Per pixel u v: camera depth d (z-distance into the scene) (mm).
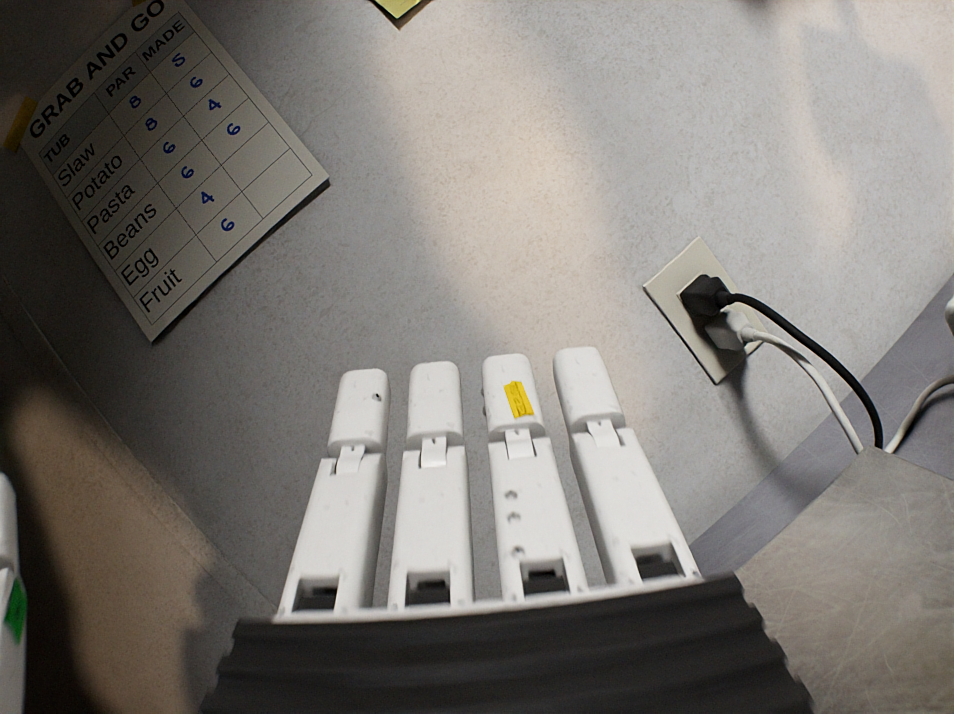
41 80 426
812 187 470
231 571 492
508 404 140
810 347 354
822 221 475
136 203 446
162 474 482
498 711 57
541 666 64
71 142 435
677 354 485
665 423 493
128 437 476
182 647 506
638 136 459
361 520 110
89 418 468
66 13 418
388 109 449
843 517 290
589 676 60
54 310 457
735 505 476
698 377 489
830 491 316
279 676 64
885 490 278
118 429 474
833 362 350
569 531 103
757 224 473
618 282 475
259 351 471
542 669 64
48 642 502
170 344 467
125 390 470
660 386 488
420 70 445
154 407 473
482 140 455
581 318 478
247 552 494
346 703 59
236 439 480
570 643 66
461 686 63
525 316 476
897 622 209
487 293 472
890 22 449
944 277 487
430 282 469
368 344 474
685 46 449
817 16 447
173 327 465
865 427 417
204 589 498
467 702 59
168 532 489
